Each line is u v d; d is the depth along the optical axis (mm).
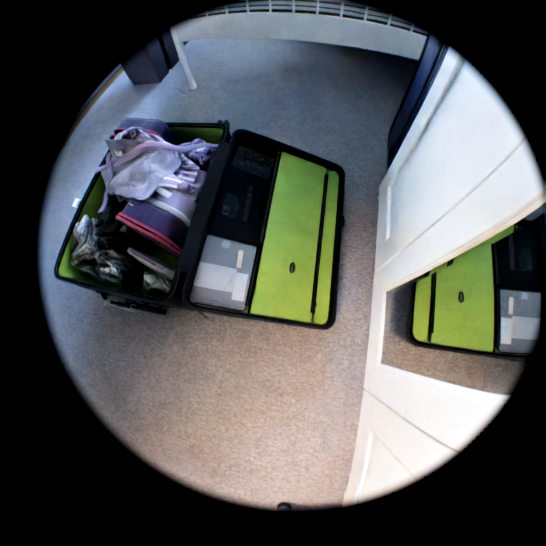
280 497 615
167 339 798
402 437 388
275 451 674
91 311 827
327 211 890
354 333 808
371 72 1356
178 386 742
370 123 1176
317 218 862
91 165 1097
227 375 759
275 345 795
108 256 677
